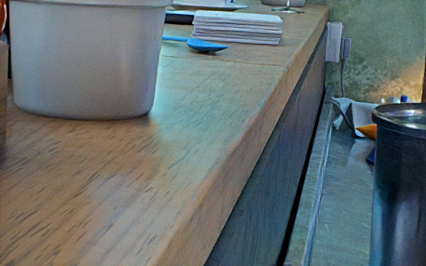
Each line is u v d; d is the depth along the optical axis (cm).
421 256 95.8
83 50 49.1
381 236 99.7
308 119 131.9
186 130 49.4
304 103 113.0
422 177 94.2
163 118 52.5
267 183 64.1
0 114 40.9
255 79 72.4
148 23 50.7
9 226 30.4
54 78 49.6
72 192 35.2
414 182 94.9
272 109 68.8
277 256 85.8
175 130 49.2
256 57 88.8
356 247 113.3
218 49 88.2
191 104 58.1
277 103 73.4
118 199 34.7
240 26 103.3
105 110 50.3
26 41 50.0
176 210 33.8
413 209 95.5
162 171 39.7
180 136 47.6
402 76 217.6
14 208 32.5
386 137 97.7
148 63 51.7
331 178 149.4
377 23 216.2
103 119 50.7
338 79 220.0
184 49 91.8
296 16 162.6
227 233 44.9
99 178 37.7
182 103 58.2
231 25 103.3
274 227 76.8
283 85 78.6
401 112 108.2
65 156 41.3
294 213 114.7
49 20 48.9
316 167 129.4
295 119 94.5
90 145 43.9
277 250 84.8
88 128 48.1
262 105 60.8
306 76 111.5
